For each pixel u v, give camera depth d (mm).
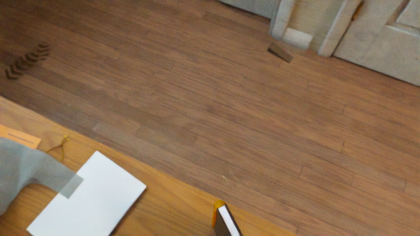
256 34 1491
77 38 1455
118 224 654
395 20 1170
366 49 1322
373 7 1152
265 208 1129
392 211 1135
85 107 1295
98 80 1355
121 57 1413
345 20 1235
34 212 661
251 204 1135
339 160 1218
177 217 663
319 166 1205
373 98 1347
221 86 1356
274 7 1408
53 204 662
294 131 1269
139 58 1413
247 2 1497
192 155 1213
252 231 654
